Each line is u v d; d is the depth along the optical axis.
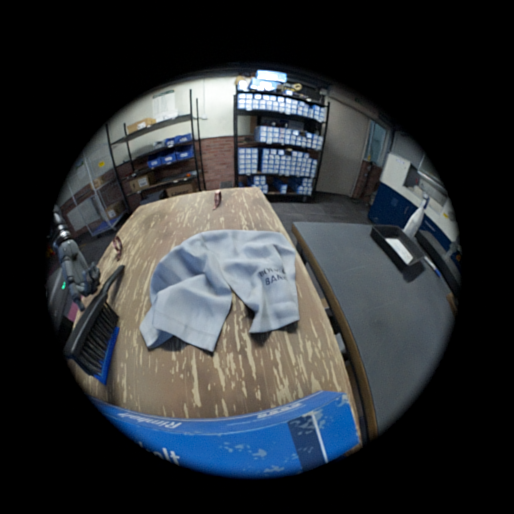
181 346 0.202
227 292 0.257
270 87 0.826
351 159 2.267
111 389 0.118
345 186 2.847
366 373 0.156
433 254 0.343
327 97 1.162
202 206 0.512
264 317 0.220
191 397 0.150
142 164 1.717
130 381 0.143
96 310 0.150
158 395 0.141
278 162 1.753
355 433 0.062
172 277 0.262
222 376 0.177
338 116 1.486
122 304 0.238
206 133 1.743
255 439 0.076
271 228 0.414
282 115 1.283
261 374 0.181
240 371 0.184
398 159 1.045
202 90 1.035
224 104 1.355
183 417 0.125
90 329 0.129
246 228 0.411
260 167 1.892
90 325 0.123
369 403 0.124
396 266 0.319
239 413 0.140
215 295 0.261
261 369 0.187
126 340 0.190
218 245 0.351
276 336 0.221
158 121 0.943
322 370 0.180
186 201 0.556
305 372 0.181
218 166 2.187
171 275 0.261
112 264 0.314
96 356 0.110
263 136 1.424
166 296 0.223
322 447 0.060
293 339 0.217
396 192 1.380
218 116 1.527
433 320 0.184
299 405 0.124
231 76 0.886
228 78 0.915
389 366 0.152
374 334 0.200
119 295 0.252
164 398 0.140
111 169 1.480
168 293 0.228
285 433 0.079
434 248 0.333
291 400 0.153
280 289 0.250
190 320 0.228
